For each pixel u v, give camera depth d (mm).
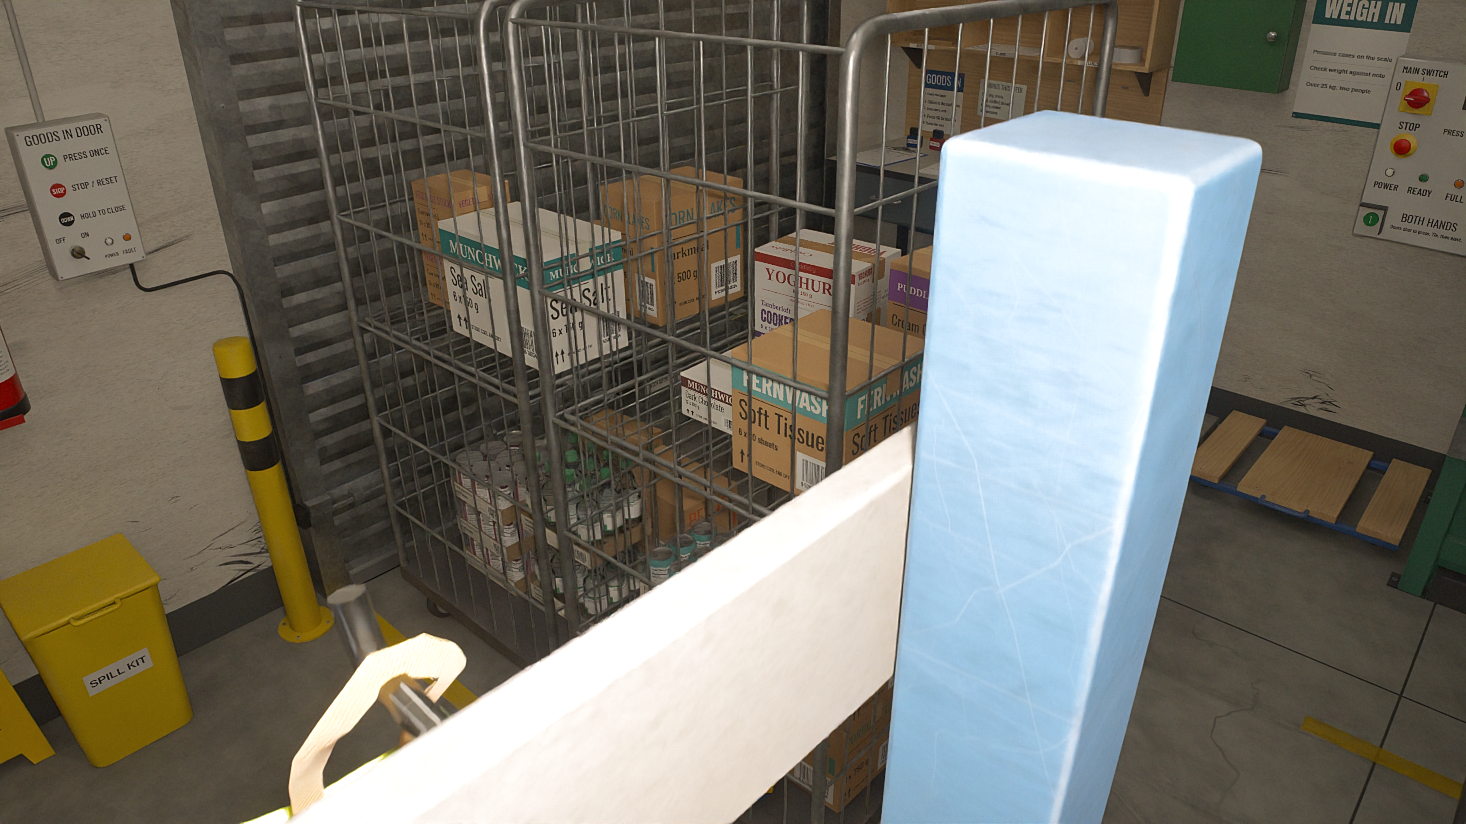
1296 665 2608
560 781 150
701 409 1867
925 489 200
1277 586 2918
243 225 2373
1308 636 2712
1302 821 2150
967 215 171
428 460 3034
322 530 2807
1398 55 3008
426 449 2369
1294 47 3174
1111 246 155
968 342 180
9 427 2036
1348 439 3526
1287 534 3161
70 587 2214
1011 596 194
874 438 1588
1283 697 2501
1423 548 2798
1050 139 168
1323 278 3401
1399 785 2229
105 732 2283
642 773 166
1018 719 204
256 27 2303
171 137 2267
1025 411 177
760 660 184
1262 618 2787
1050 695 196
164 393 2439
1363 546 3092
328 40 2438
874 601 213
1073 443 172
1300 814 2168
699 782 181
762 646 183
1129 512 172
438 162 2778
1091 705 196
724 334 3887
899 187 3793
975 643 205
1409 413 3356
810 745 211
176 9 2160
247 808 2216
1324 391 3531
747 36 3559
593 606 2425
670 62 3328
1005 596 195
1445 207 2471
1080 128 176
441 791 132
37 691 2406
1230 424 3625
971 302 177
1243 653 2656
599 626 162
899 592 221
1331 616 2787
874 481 201
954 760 222
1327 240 3349
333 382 2720
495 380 2059
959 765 222
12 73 1986
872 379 1447
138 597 2236
